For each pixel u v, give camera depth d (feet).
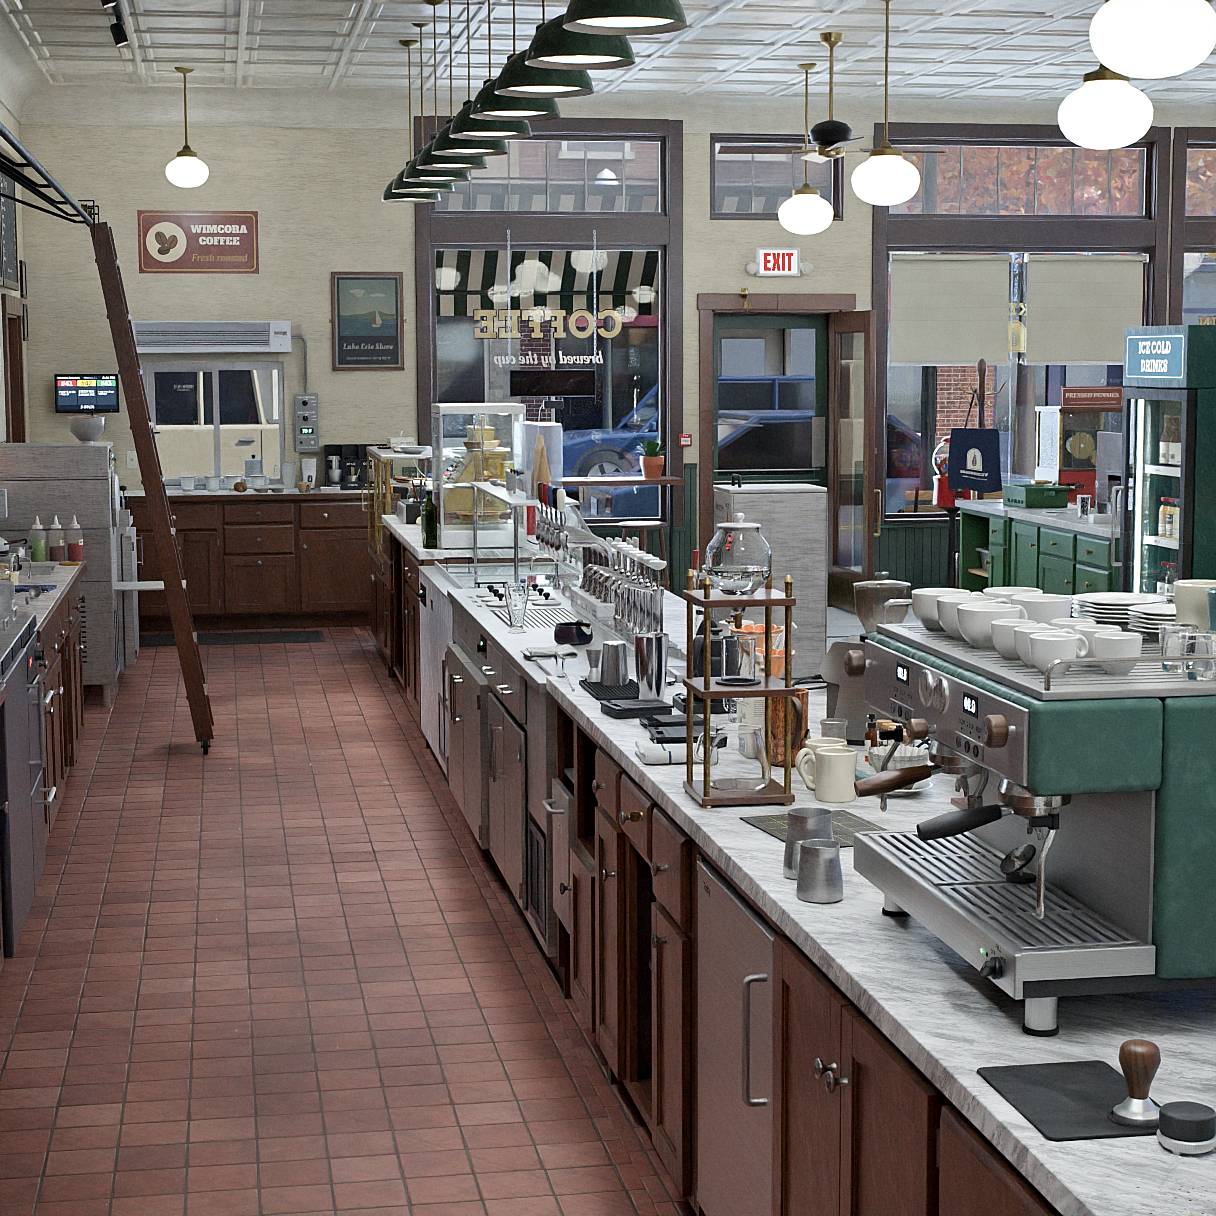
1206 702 9.444
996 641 10.283
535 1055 19.095
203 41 41.736
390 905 24.352
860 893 12.183
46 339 49.180
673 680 19.858
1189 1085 8.967
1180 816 9.472
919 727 10.494
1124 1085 8.920
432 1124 17.389
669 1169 15.220
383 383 50.552
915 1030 9.711
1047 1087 8.899
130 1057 19.100
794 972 11.694
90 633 37.909
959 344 52.964
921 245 52.338
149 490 32.919
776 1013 12.100
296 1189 16.045
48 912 24.091
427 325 50.510
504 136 30.327
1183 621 10.502
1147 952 9.531
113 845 27.398
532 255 53.855
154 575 48.283
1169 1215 7.616
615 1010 17.226
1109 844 9.980
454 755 27.531
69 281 49.125
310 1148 16.874
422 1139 17.061
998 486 46.843
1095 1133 8.372
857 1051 10.543
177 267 49.480
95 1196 15.923
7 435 43.986
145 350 48.932
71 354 49.308
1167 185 53.135
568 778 20.519
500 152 32.619
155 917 23.850
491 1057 19.051
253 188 49.576
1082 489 51.797
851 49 43.316
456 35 41.148
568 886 19.302
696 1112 14.599
